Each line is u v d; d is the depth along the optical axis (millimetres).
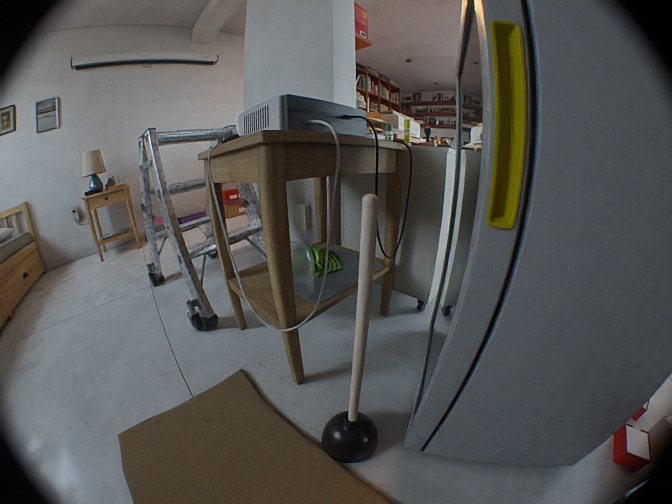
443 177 642
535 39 104
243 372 609
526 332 209
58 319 661
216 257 1427
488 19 114
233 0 1101
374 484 331
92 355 542
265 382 591
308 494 309
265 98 1064
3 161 577
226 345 718
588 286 159
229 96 2193
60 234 1232
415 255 800
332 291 639
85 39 758
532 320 201
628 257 125
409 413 492
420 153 667
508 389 242
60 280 1031
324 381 604
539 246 176
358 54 2779
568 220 153
